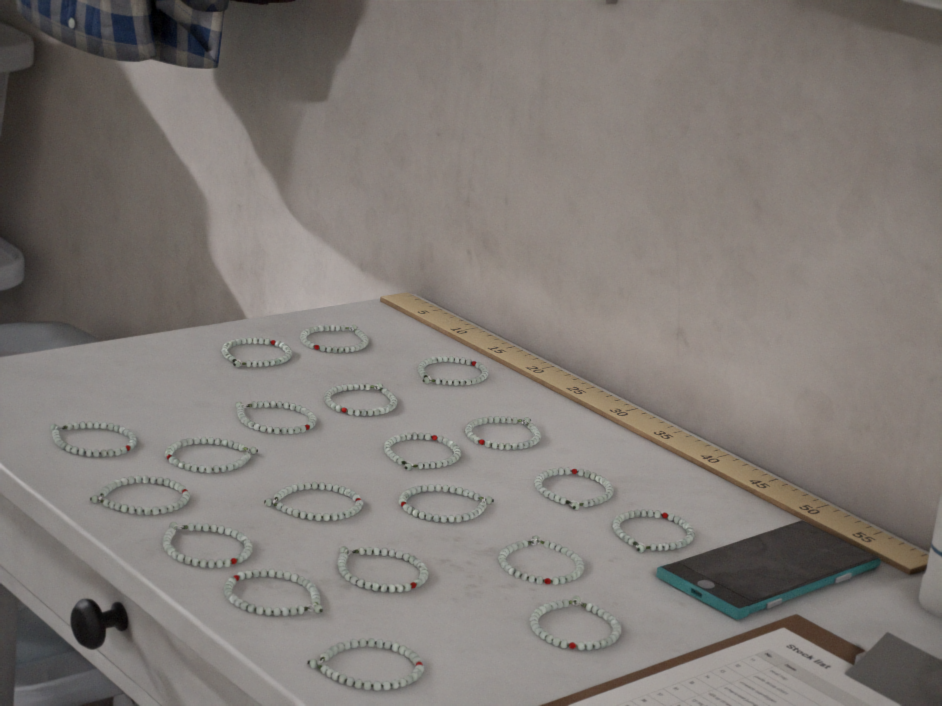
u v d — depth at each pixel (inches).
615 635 48.80
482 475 57.52
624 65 62.42
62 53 90.09
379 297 74.08
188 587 49.39
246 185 79.93
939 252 54.07
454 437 59.94
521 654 47.85
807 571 52.81
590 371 65.66
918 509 55.88
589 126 64.04
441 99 69.64
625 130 62.79
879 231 55.56
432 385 63.75
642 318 63.40
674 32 60.55
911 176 54.44
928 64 53.46
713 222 60.42
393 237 72.90
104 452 56.06
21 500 54.22
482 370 64.99
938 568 51.62
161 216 85.36
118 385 61.21
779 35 57.36
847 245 56.52
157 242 85.93
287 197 77.81
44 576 57.22
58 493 53.67
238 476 55.82
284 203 78.03
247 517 53.43
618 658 48.12
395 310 70.13
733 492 58.11
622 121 62.84
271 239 79.08
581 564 52.35
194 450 57.20
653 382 63.43
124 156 87.08
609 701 45.87
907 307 55.18
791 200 57.90
